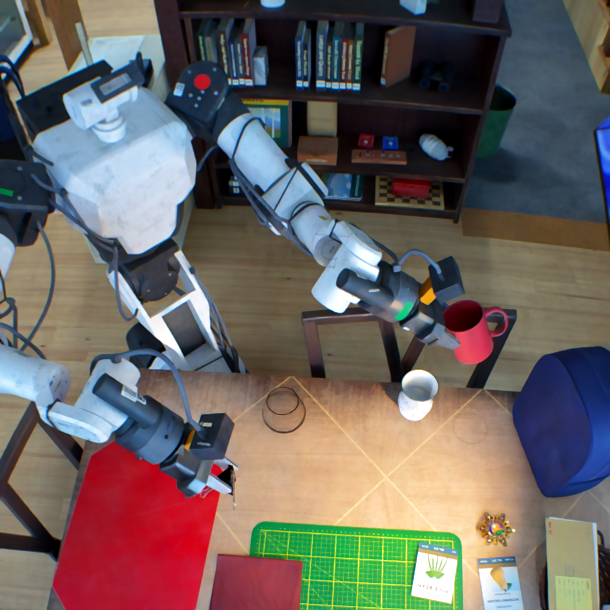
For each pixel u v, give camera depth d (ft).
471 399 4.545
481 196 8.990
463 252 8.453
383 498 4.178
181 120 3.382
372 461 4.295
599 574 3.955
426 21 5.837
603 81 10.353
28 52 10.463
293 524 4.065
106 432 2.661
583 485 3.911
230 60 6.558
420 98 6.940
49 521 6.534
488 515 4.122
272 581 3.880
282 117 7.727
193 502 4.106
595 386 3.464
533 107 10.149
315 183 3.389
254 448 4.305
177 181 3.459
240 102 3.432
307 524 4.069
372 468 4.272
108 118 2.970
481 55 6.955
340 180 8.596
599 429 3.401
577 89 10.538
